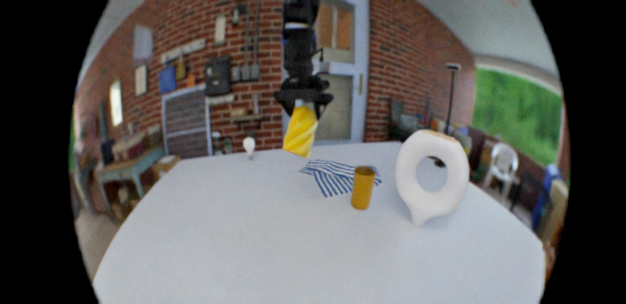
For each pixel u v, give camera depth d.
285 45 0.264
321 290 0.239
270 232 0.362
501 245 0.197
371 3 1.219
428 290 0.203
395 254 0.301
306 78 0.295
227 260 0.268
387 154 0.893
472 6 0.706
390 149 0.983
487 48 1.275
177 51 0.857
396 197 0.503
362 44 1.411
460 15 1.056
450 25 1.463
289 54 0.267
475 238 0.272
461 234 0.304
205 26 0.897
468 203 0.422
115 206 0.570
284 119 1.505
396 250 0.310
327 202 0.484
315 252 0.319
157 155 1.003
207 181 0.547
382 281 0.247
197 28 0.870
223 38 1.009
